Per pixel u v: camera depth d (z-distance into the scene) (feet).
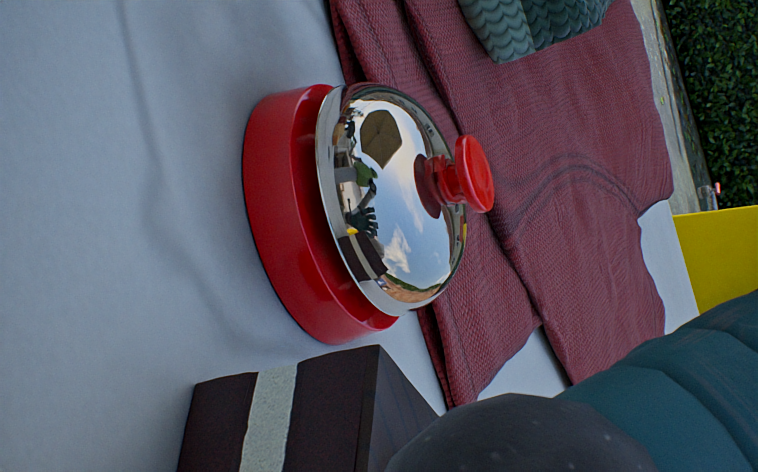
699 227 7.900
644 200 2.046
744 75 19.864
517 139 1.494
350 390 0.719
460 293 1.227
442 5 1.343
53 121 0.718
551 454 0.247
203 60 0.897
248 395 0.756
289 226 0.890
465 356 1.202
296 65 1.040
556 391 1.493
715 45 19.927
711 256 7.846
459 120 1.319
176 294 0.792
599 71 1.886
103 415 0.696
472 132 1.349
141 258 0.766
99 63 0.775
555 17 1.378
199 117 0.872
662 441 0.263
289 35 1.042
